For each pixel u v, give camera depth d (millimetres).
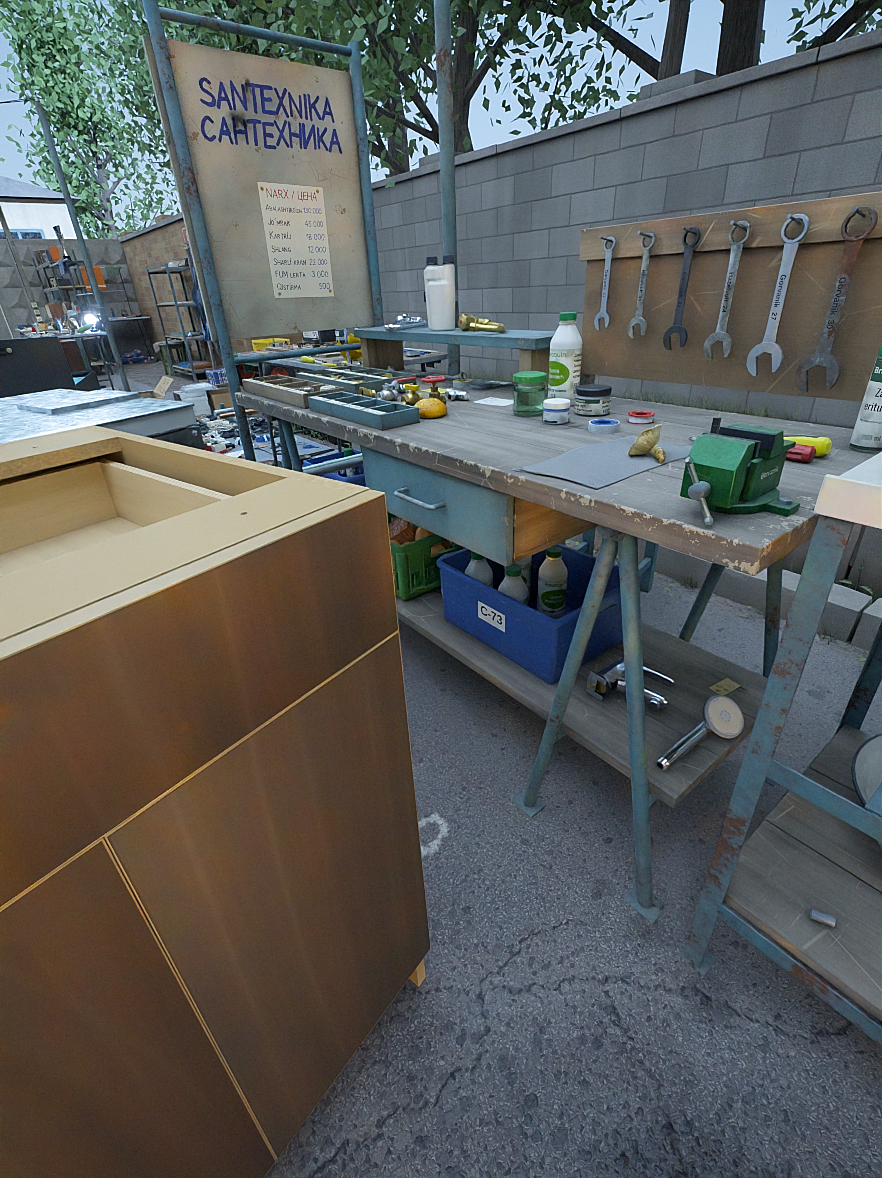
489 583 1353
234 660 419
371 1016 771
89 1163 438
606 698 1142
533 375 1138
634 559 783
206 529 442
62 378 2499
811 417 3389
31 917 347
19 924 343
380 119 5221
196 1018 491
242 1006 538
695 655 1254
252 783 469
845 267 869
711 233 1017
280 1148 669
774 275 970
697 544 638
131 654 353
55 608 340
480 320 1518
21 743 315
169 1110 495
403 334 1629
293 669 471
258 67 1489
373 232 1809
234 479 619
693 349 1121
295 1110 674
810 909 808
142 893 409
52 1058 386
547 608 1372
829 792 643
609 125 3738
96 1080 422
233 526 445
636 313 1161
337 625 500
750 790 728
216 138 1488
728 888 841
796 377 968
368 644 543
